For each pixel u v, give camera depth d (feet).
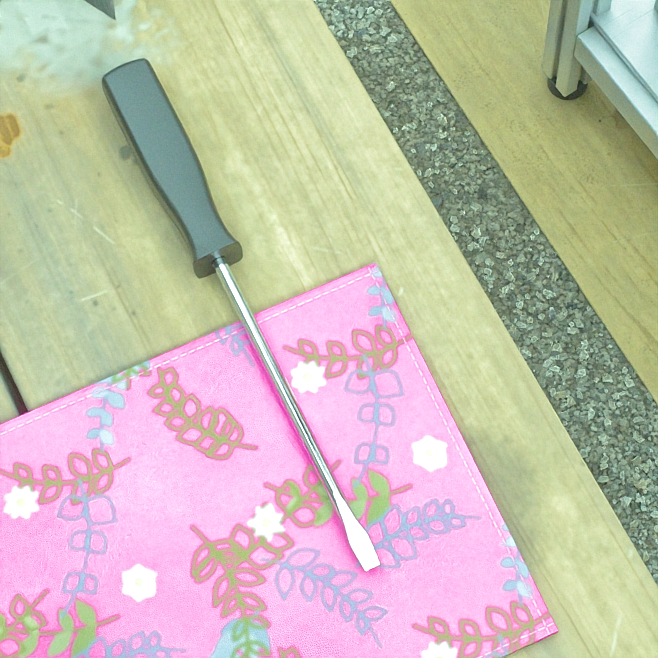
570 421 5.055
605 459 4.991
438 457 2.310
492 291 5.212
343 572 2.261
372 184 2.475
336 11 5.589
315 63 2.551
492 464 2.316
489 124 5.400
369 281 2.407
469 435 2.332
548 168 5.334
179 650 2.235
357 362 2.365
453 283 2.413
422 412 2.334
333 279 2.425
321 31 2.570
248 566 2.270
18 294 2.443
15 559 2.291
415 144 5.401
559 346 5.127
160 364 2.379
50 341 2.415
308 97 2.531
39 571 2.283
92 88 2.557
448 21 5.541
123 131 2.464
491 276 5.215
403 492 2.295
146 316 2.421
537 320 5.167
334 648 2.225
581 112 5.397
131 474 2.325
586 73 5.283
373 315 2.388
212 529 2.291
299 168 2.491
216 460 2.325
